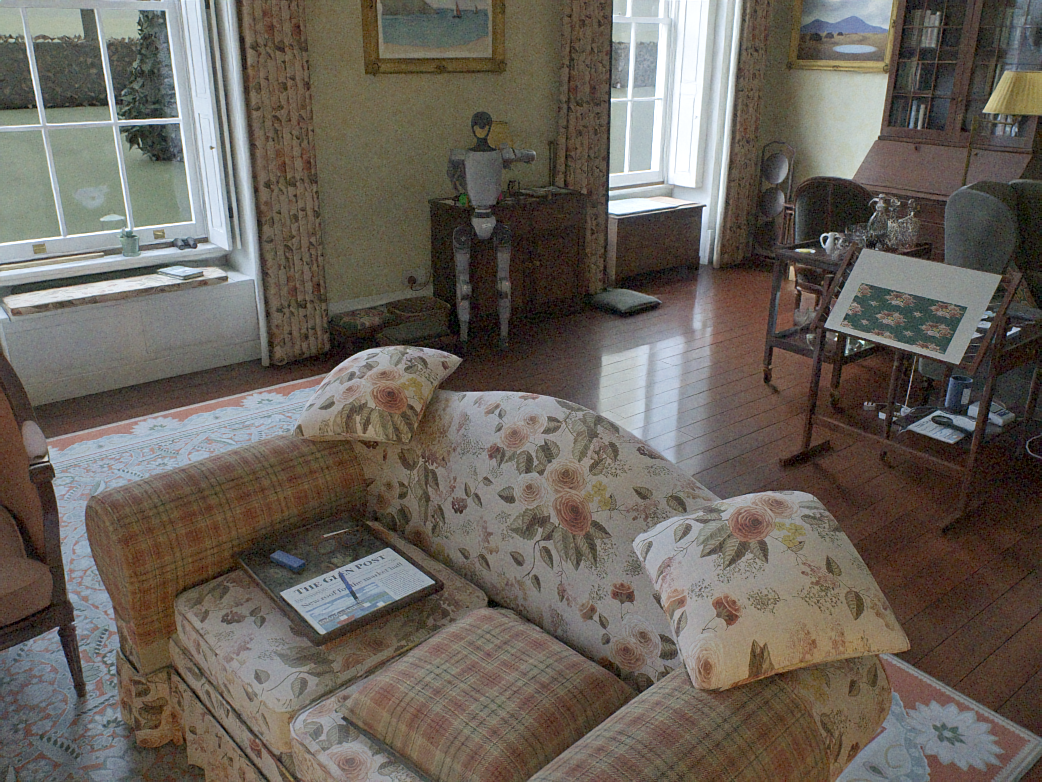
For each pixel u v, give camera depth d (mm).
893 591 2783
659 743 1294
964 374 3904
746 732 1340
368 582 1951
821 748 1406
